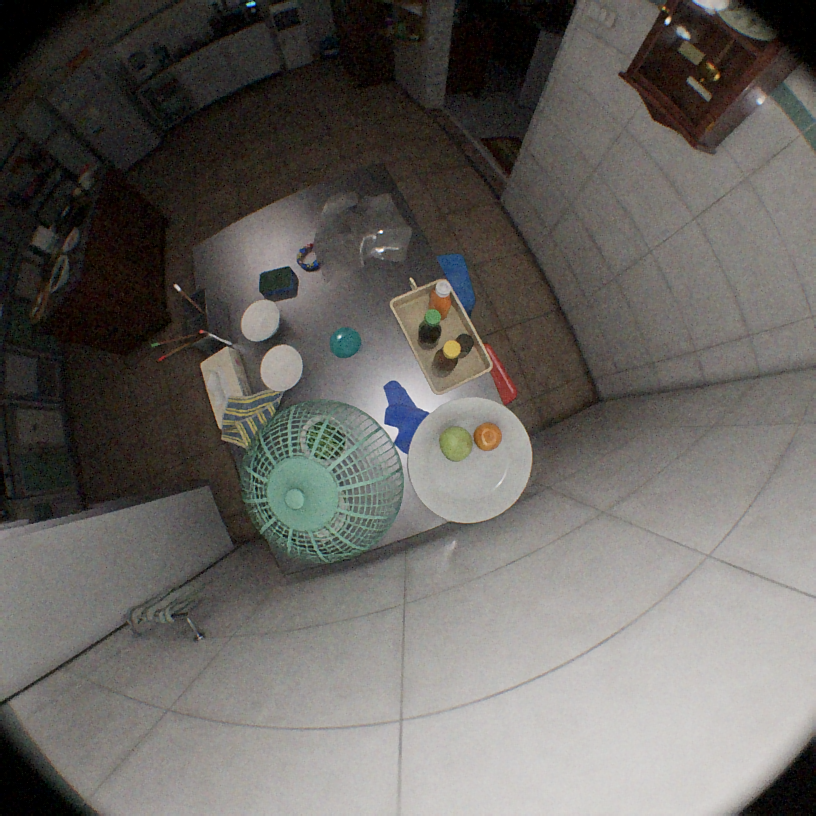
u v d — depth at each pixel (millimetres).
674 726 63
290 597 588
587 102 571
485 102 1641
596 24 249
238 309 733
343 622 432
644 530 333
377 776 120
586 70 456
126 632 431
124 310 1124
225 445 1452
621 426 858
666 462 471
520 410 1466
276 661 337
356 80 1567
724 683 63
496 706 179
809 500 114
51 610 248
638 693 116
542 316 1500
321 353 724
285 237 748
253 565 931
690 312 693
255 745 154
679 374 843
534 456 1042
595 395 1472
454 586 446
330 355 724
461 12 871
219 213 1556
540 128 873
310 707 228
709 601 150
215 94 1521
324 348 725
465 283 1048
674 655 127
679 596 186
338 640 378
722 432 410
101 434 1451
